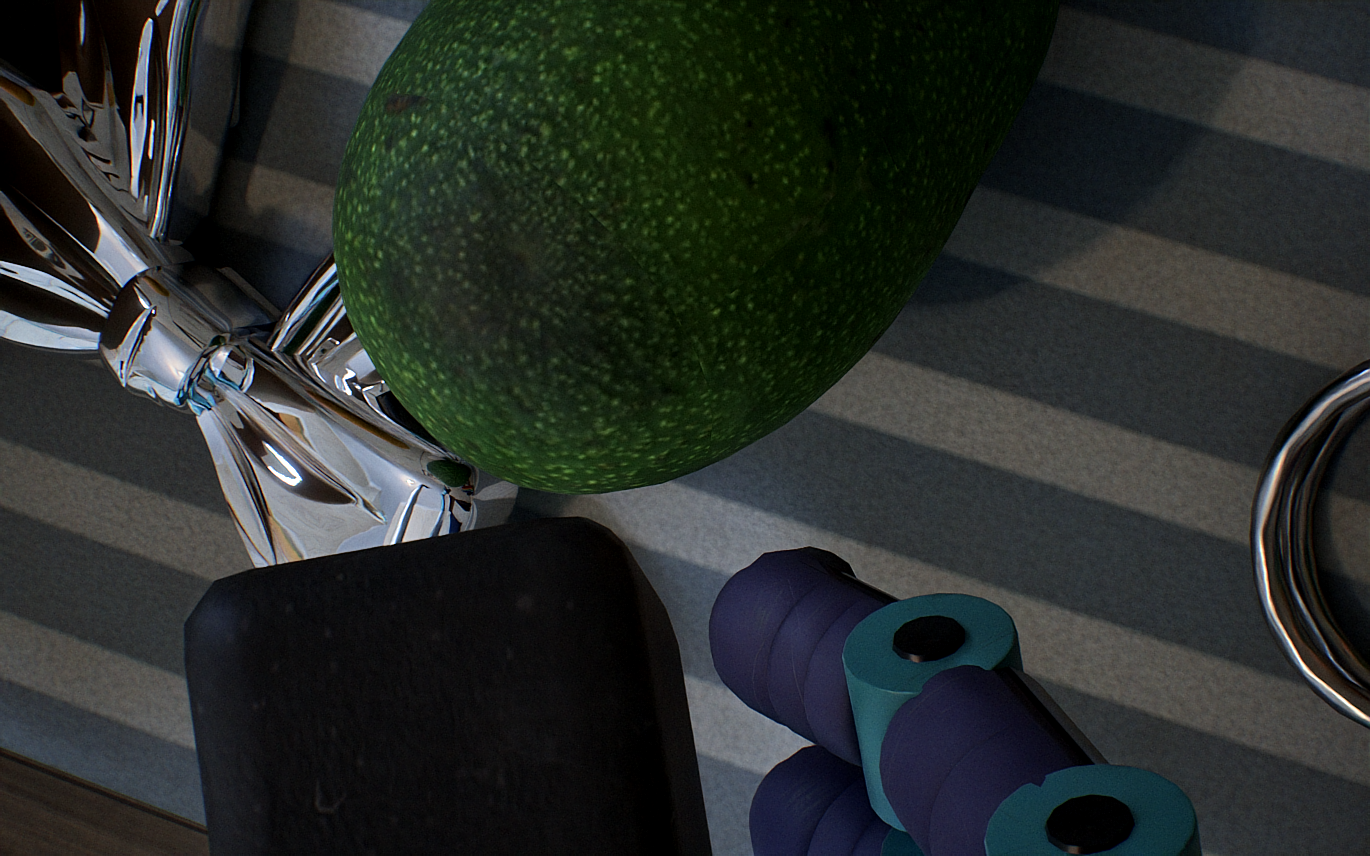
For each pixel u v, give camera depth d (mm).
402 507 402
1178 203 391
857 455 408
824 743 250
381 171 343
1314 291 387
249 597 121
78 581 449
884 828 257
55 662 451
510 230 336
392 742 119
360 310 348
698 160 335
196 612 122
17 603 452
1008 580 403
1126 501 397
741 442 358
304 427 409
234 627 120
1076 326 397
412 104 342
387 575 120
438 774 119
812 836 262
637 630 121
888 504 408
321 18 427
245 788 119
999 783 226
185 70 417
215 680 120
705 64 337
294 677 120
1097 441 398
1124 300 395
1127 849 216
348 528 408
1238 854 397
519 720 119
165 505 443
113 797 1446
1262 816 396
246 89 432
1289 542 387
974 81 361
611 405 341
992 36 363
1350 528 388
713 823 420
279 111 430
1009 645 241
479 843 118
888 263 353
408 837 118
